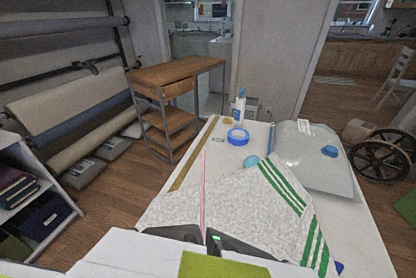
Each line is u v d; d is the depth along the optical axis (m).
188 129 2.183
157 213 0.604
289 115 2.318
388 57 4.017
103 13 2.007
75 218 1.522
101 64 2.108
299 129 0.792
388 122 2.736
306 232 0.543
